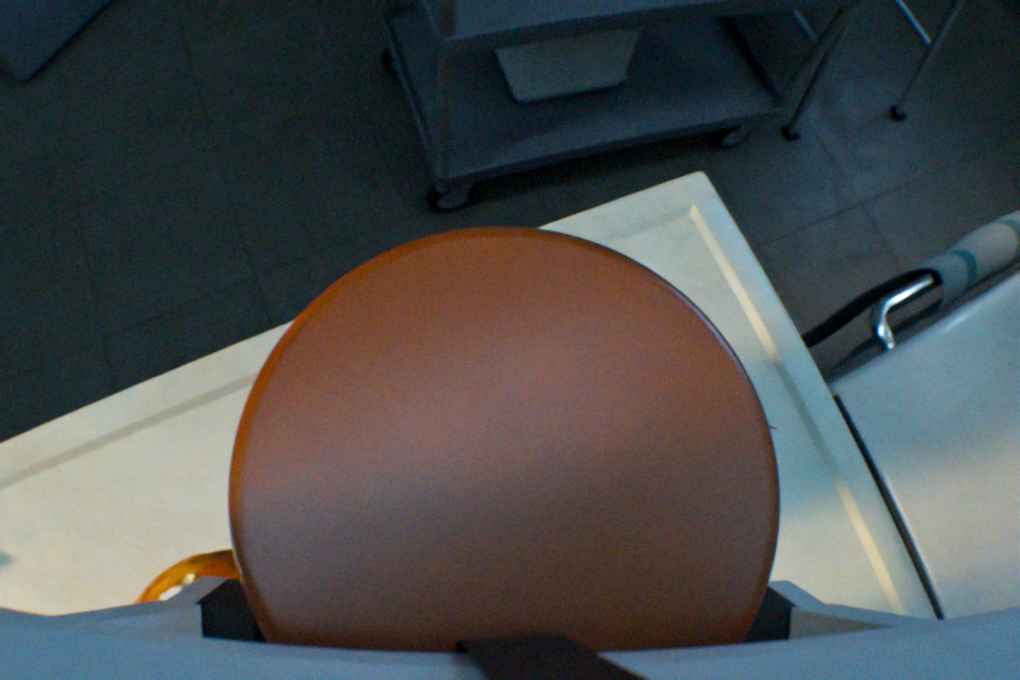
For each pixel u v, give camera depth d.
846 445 0.281
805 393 0.287
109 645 0.052
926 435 0.289
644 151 1.399
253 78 1.374
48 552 0.237
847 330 1.311
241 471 0.084
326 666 0.053
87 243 1.218
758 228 1.367
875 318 0.449
